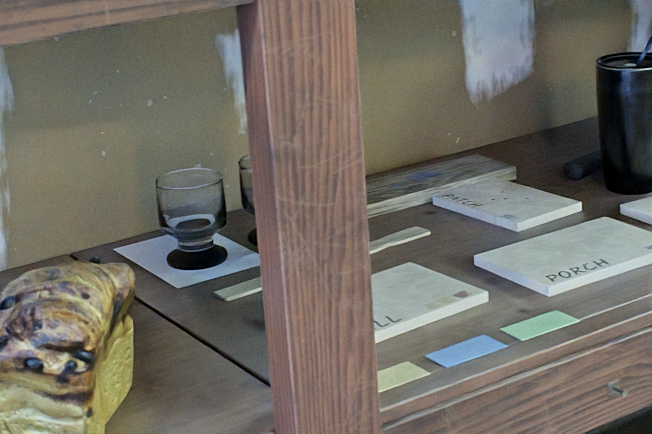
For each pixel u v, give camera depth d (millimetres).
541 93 2082
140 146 1734
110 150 1712
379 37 1896
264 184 1123
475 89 2009
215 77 1770
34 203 1673
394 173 1929
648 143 1730
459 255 1597
